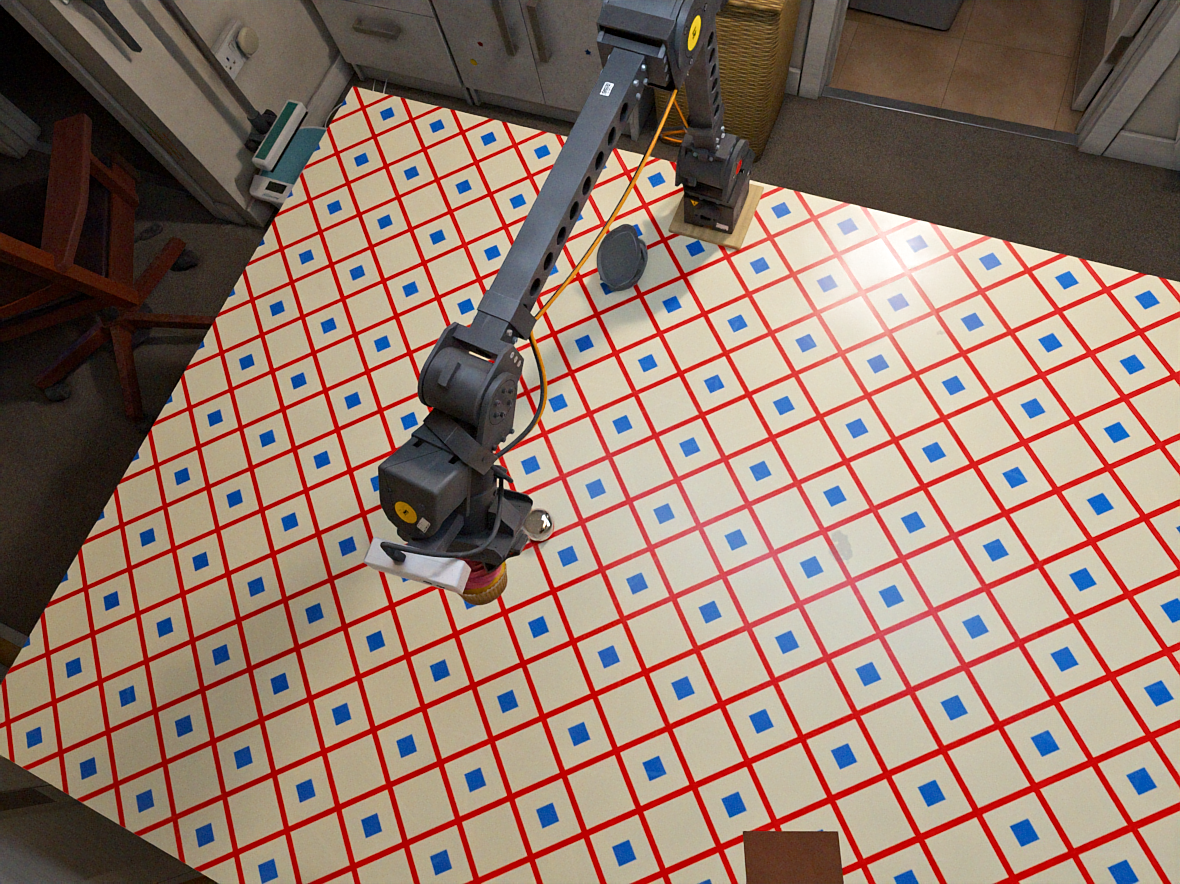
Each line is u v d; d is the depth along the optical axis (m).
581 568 1.067
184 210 2.600
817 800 0.930
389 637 1.075
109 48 1.862
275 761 1.043
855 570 1.011
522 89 2.362
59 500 2.298
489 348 0.630
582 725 0.999
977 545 0.998
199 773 1.053
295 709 1.062
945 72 2.325
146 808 1.048
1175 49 1.803
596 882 0.937
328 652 1.081
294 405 1.222
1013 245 1.128
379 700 1.049
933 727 0.937
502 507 0.690
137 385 2.295
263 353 1.263
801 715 0.963
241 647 1.103
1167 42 1.795
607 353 1.169
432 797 0.997
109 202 2.053
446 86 2.544
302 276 1.303
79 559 1.189
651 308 1.183
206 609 1.130
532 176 1.299
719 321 1.159
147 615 1.141
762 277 1.172
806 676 0.977
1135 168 2.128
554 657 1.032
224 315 1.301
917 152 2.248
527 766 0.992
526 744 1.001
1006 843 0.887
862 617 0.990
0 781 1.469
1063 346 1.067
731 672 0.992
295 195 1.364
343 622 1.092
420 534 0.640
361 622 1.088
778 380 1.114
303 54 2.459
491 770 0.997
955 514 1.015
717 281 1.181
